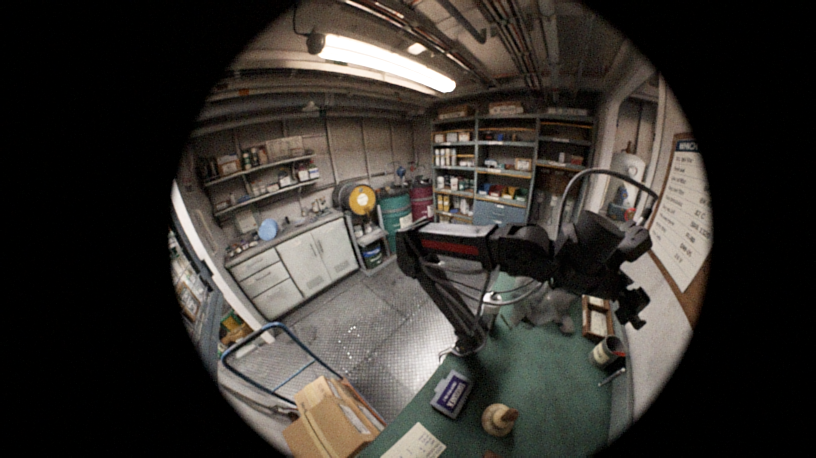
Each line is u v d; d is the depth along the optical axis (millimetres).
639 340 259
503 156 2170
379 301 1715
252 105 637
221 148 812
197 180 629
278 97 758
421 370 1075
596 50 509
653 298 267
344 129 1894
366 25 510
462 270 265
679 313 158
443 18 526
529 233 213
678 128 188
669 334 165
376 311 1591
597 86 864
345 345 1219
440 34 518
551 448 175
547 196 2027
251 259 1010
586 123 1234
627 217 1113
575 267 173
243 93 494
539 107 1608
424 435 242
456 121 2029
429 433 247
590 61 645
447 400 312
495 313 462
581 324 464
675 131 204
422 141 2856
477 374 381
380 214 2165
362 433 400
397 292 1841
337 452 284
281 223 1520
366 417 544
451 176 2626
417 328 1427
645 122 924
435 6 434
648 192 125
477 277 2031
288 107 1233
